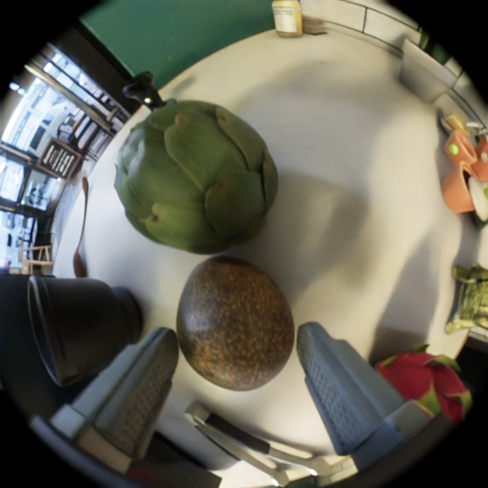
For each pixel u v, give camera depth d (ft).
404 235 0.366
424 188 0.351
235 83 0.576
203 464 0.368
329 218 0.429
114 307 0.389
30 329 0.292
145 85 0.407
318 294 0.412
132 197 0.202
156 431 0.452
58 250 0.781
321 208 0.437
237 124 0.211
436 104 0.301
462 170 0.199
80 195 0.751
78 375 0.196
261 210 0.272
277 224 0.459
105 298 0.377
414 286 0.338
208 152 0.190
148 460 0.228
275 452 0.296
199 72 0.663
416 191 0.362
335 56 0.489
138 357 0.167
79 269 0.599
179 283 0.501
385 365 0.267
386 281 0.368
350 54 0.470
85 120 4.800
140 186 0.187
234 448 0.334
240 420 0.396
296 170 0.464
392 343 0.331
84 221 0.682
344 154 0.436
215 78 0.615
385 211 0.390
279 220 0.459
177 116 0.172
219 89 0.589
